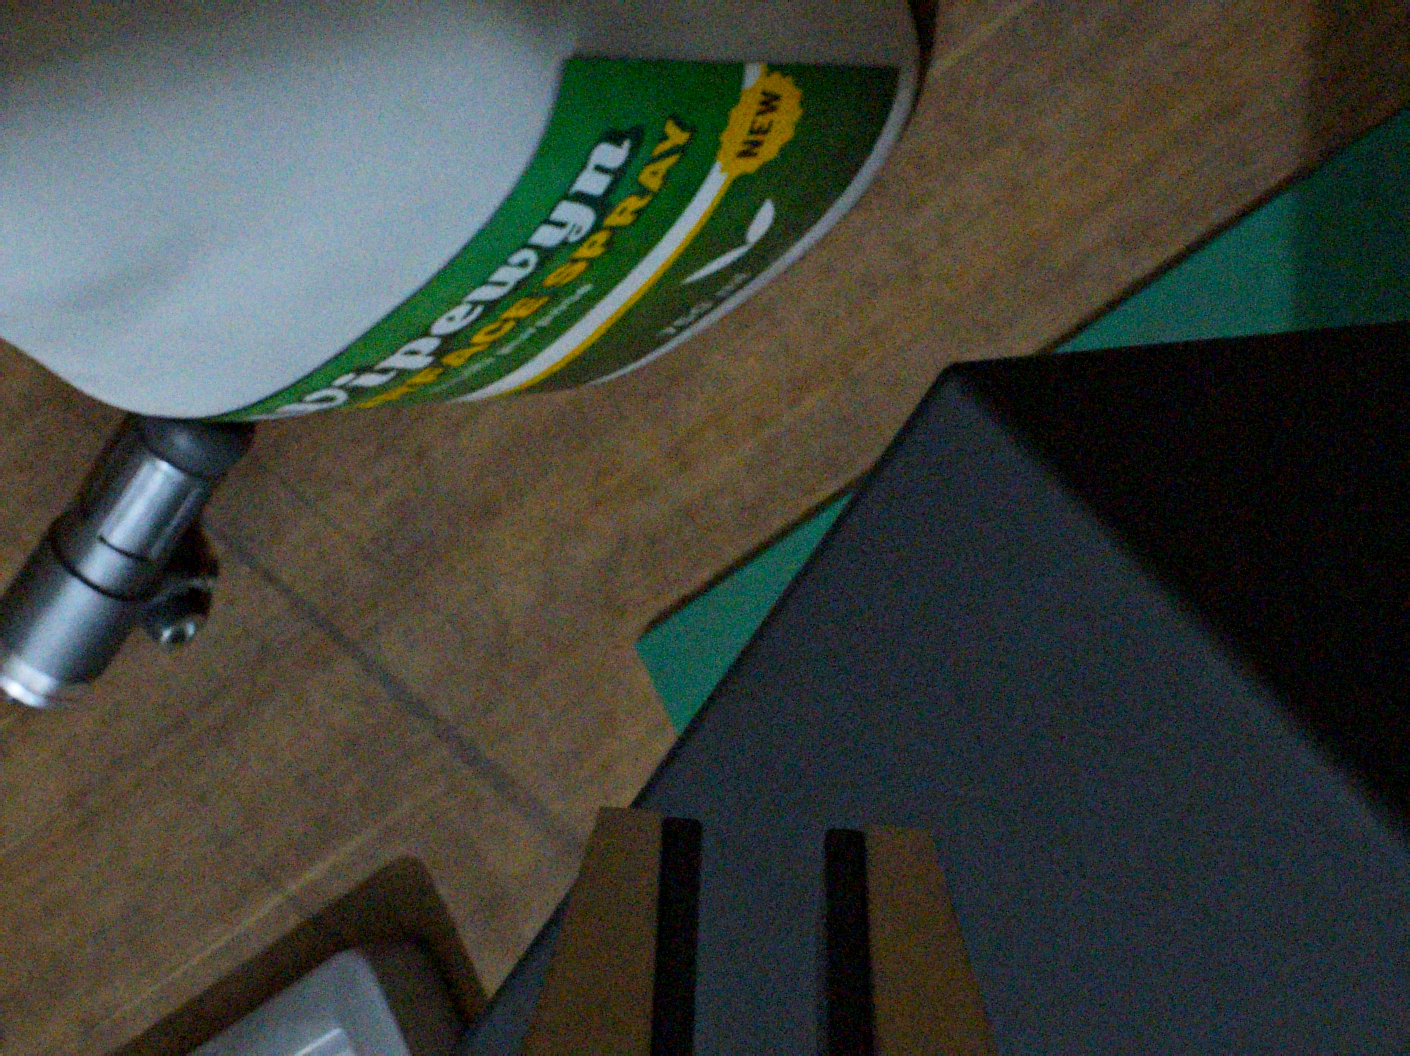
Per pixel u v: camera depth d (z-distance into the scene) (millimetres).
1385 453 381
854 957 185
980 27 653
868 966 185
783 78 620
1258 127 625
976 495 340
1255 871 327
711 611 689
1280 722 325
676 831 194
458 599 728
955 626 342
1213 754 328
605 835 192
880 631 347
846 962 185
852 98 638
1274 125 623
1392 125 607
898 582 345
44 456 786
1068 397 348
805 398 679
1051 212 648
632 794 708
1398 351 406
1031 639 338
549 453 713
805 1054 355
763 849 356
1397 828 319
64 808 791
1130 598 332
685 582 697
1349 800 321
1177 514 341
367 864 746
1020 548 338
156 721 774
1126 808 334
